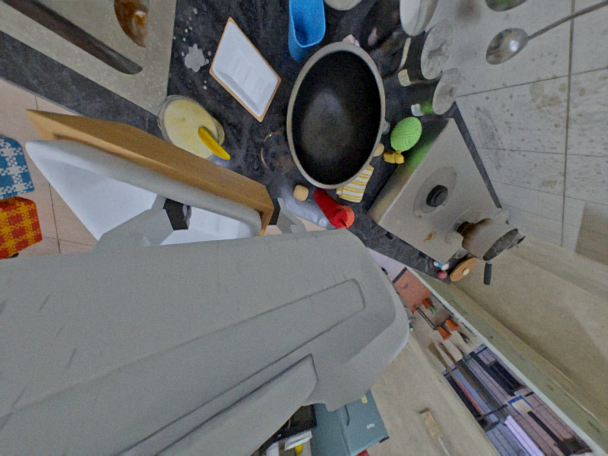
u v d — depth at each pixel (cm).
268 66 30.2
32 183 88.1
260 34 30.2
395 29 27.0
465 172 51.8
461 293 188.0
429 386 189.2
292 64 33.7
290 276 7.2
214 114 34.0
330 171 43.0
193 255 6.1
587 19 23.6
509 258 164.2
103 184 8.6
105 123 8.2
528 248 122.2
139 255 5.4
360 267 9.5
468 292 183.5
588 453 142.1
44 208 95.1
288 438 112.4
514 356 119.9
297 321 6.2
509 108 41.1
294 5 25.1
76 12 32.9
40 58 24.7
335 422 121.9
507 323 153.6
